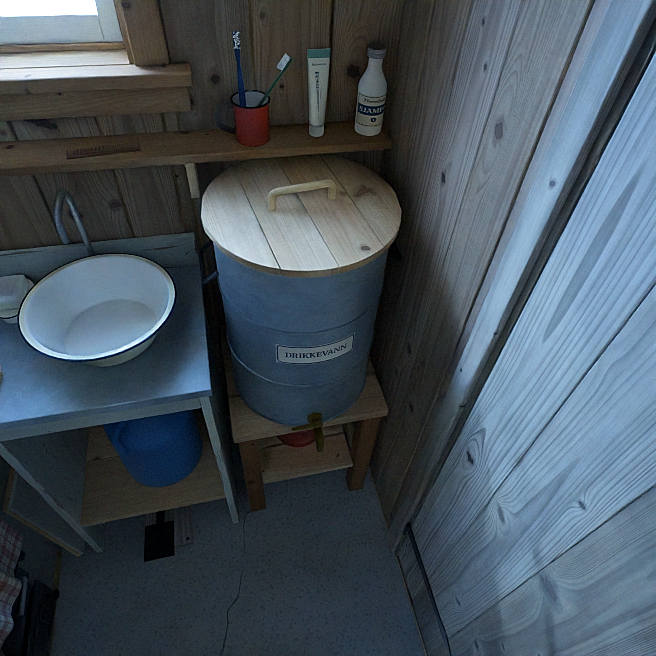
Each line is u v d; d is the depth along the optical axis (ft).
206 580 4.761
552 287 1.979
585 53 1.651
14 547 3.518
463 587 3.340
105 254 3.530
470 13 2.302
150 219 3.685
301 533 5.099
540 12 1.834
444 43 2.578
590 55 1.564
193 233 3.757
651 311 1.528
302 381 3.517
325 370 3.471
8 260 3.533
